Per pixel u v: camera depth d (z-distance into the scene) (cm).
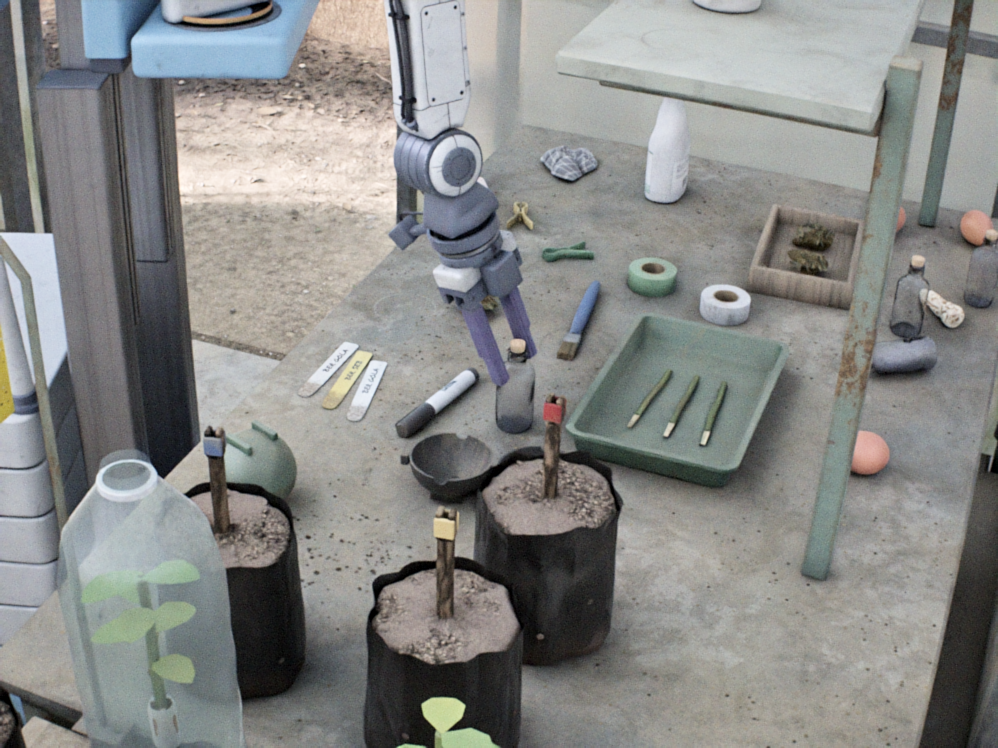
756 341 166.8
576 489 123.0
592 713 120.7
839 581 136.3
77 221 173.7
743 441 149.3
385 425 155.2
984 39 214.3
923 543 141.6
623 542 140.3
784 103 108.6
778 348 166.0
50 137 167.7
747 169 215.2
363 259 352.0
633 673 125.0
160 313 215.3
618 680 124.2
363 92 443.4
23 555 191.5
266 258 350.7
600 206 202.1
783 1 127.6
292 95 440.6
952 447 155.9
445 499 144.3
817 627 130.7
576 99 247.5
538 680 123.8
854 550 140.4
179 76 154.3
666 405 160.0
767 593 134.6
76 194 171.8
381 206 377.2
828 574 137.2
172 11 153.9
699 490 147.8
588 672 124.9
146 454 196.9
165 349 218.6
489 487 123.1
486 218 140.8
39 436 183.5
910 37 125.1
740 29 120.1
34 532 189.4
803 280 180.2
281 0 162.9
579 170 210.0
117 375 185.5
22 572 193.1
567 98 248.0
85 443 191.4
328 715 119.1
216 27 154.5
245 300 333.3
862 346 122.6
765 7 125.8
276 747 115.6
